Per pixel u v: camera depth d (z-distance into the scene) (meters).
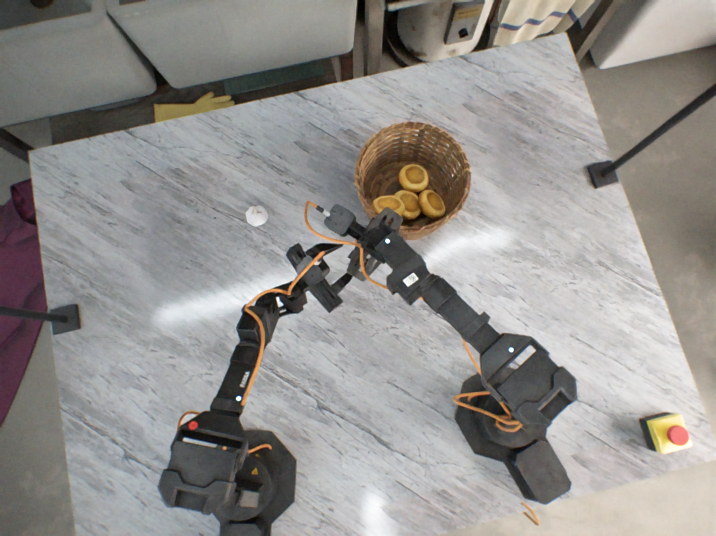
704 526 1.711
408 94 1.253
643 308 1.150
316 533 1.053
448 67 1.268
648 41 1.868
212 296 1.150
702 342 1.834
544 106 1.249
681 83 2.040
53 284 1.154
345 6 1.265
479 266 1.167
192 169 1.211
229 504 0.818
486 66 1.269
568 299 1.153
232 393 0.766
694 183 1.955
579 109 1.247
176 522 1.055
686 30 1.855
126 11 1.119
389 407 1.104
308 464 1.080
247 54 1.365
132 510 1.060
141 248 1.172
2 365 1.796
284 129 1.233
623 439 1.093
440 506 1.064
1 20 1.456
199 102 1.814
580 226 1.188
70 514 1.708
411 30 1.880
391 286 0.812
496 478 1.076
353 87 1.256
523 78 1.263
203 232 1.180
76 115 1.819
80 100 1.390
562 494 1.020
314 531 1.053
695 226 1.921
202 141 1.225
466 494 1.069
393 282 0.801
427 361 1.124
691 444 1.040
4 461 1.740
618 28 1.815
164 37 1.217
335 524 1.056
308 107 1.245
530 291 1.156
